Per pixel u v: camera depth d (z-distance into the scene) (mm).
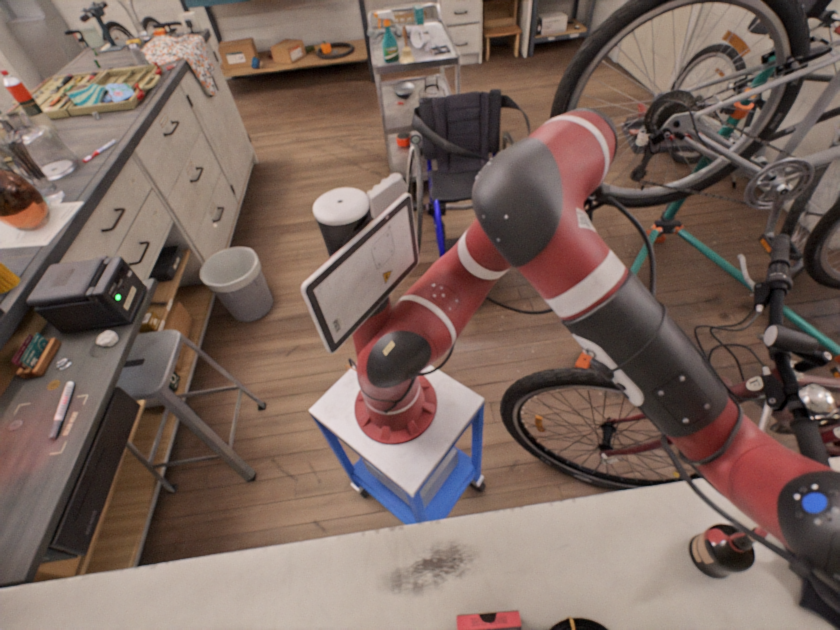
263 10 4011
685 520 695
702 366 457
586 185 474
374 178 2946
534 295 2126
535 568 666
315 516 1514
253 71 3881
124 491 1523
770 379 750
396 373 764
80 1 3796
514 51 4218
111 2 3828
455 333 799
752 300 2004
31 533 812
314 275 590
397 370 759
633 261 2231
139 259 1580
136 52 2138
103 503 962
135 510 1476
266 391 1873
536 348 1916
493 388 1799
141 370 1250
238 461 1530
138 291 1198
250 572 692
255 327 2124
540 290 469
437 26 2541
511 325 2013
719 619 609
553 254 434
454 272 805
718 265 2044
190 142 2159
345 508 1524
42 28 3665
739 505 444
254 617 651
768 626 600
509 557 679
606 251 445
